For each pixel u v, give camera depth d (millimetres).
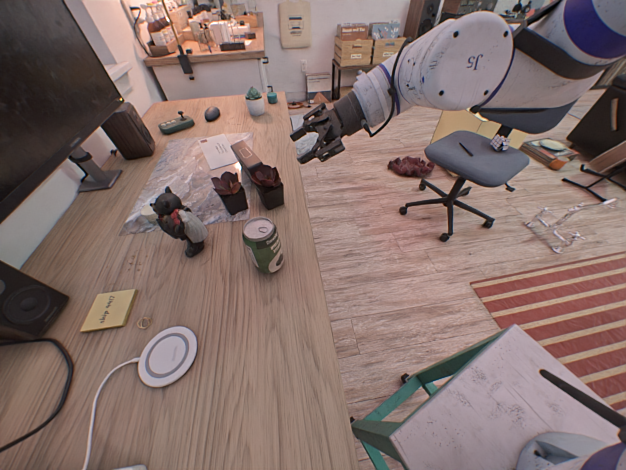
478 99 283
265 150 817
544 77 287
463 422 337
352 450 304
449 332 1102
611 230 1493
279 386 354
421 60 291
